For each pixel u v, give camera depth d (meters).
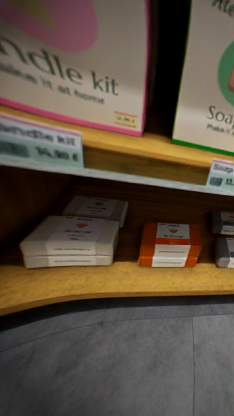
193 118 0.289
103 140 0.253
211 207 0.689
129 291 0.400
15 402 0.368
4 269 0.388
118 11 0.219
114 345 0.410
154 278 0.436
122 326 0.435
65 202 0.528
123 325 0.437
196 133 0.302
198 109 0.284
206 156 0.304
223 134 0.310
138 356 0.406
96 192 0.589
